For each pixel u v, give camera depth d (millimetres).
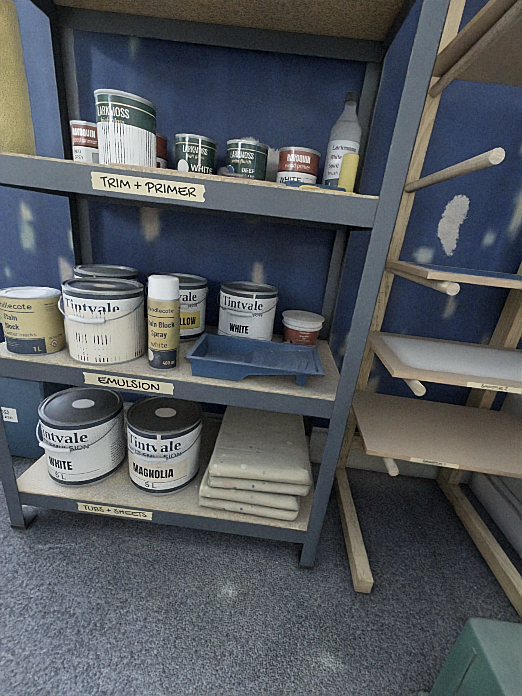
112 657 620
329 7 662
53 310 684
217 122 858
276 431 919
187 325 852
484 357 789
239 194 528
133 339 701
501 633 499
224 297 834
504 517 1002
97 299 626
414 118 475
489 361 764
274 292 836
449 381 634
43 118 883
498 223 899
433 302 987
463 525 1011
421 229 917
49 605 688
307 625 705
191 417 842
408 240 930
